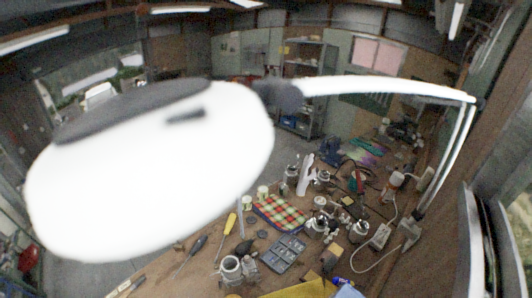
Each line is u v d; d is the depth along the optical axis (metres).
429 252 0.320
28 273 0.929
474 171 0.253
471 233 0.168
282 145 2.981
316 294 0.564
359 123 2.609
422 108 1.281
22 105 1.040
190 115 0.055
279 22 2.197
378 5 1.058
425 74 1.378
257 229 0.734
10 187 1.016
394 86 0.112
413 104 1.690
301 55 2.440
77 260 1.361
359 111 2.477
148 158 0.051
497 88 0.169
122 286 0.524
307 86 0.105
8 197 0.977
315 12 1.709
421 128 1.905
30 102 1.157
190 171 0.061
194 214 0.069
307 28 1.977
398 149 1.427
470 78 0.413
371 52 1.723
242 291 0.569
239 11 2.311
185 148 0.058
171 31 2.560
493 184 0.197
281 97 0.096
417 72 1.443
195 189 0.065
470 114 0.153
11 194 1.023
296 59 2.422
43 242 1.387
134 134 0.053
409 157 1.342
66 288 1.132
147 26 2.037
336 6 1.443
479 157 0.242
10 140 1.013
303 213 0.782
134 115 0.056
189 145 0.059
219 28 3.012
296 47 2.374
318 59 2.311
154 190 0.055
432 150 1.093
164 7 1.418
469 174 0.277
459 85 0.572
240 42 2.957
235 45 3.081
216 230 0.718
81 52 1.345
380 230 0.734
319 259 0.641
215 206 0.078
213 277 0.592
